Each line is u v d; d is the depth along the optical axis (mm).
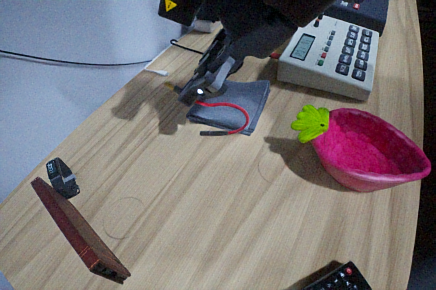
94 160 394
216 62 255
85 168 386
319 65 417
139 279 273
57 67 392
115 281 247
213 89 252
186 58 557
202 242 293
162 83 506
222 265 275
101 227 319
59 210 249
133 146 404
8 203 359
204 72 286
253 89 440
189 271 274
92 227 320
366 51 447
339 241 275
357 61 424
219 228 302
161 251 292
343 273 234
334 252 269
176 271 275
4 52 299
